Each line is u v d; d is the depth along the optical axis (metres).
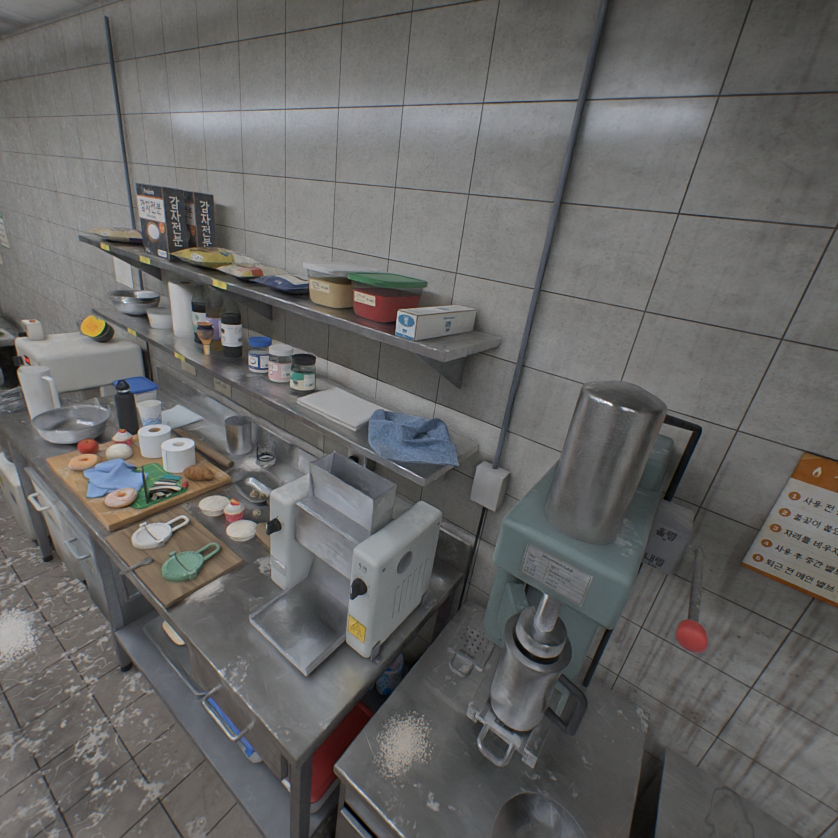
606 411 0.543
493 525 1.299
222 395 2.052
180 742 1.543
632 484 0.579
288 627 1.086
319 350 1.557
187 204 1.560
